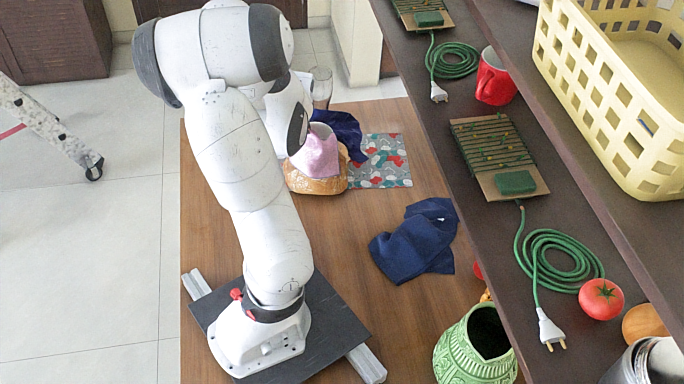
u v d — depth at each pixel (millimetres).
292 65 3140
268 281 877
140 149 2671
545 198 935
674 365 623
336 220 1465
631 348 651
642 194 527
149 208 2435
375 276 1355
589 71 558
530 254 859
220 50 715
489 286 828
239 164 759
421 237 1403
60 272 2209
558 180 963
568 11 576
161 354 1997
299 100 1147
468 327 1178
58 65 2858
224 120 716
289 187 1520
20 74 2853
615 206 530
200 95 735
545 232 888
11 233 2326
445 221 1451
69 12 2658
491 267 841
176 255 2278
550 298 808
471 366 1038
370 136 1677
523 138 1031
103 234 2336
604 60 529
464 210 913
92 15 2782
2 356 1974
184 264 1362
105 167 2587
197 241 1408
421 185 1555
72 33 2748
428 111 1073
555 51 619
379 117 1738
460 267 1379
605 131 550
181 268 1354
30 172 2554
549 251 863
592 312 765
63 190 2488
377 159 1615
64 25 2707
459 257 1399
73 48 2806
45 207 2422
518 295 810
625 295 815
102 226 2364
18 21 2645
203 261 1369
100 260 2251
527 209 918
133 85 2985
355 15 2694
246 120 734
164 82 736
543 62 652
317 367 1151
